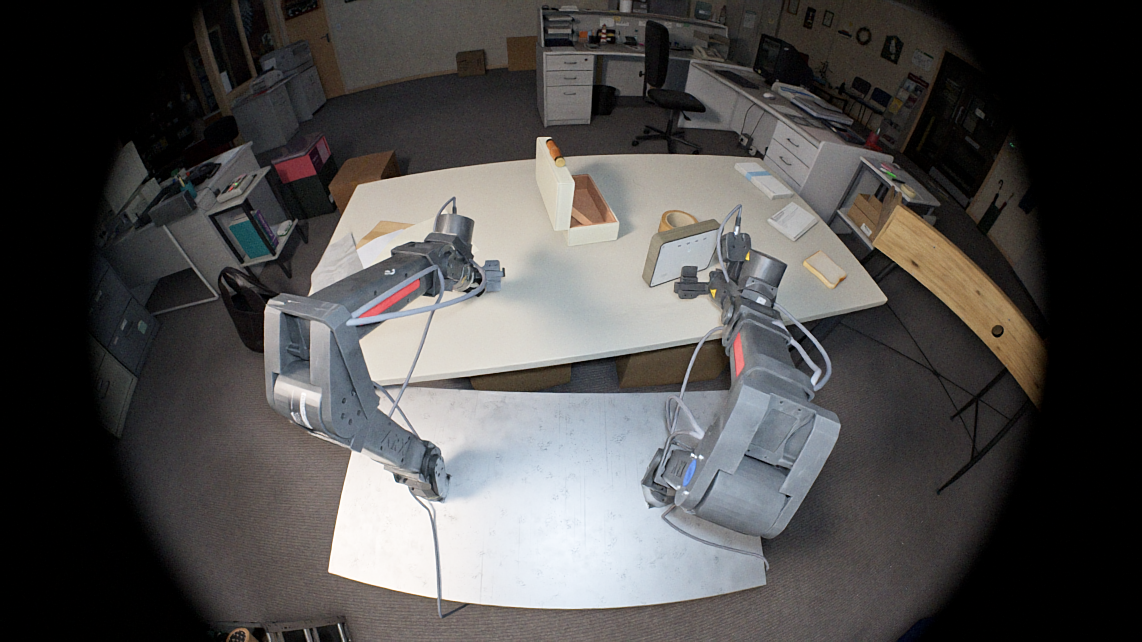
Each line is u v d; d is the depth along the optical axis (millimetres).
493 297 742
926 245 767
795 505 201
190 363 1349
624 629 843
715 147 2962
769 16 3966
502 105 3511
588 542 499
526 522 518
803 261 853
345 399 255
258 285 1230
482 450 595
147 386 1196
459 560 470
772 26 4107
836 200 1911
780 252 871
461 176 1069
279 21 3089
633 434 621
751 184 1104
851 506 1039
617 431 625
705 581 449
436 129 3100
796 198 1073
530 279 778
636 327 700
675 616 863
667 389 1413
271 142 3148
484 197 987
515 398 664
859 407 1324
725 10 4188
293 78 3244
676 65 3204
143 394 1156
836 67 4813
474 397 661
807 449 200
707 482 221
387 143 2945
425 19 3904
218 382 1304
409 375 469
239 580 751
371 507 511
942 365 1448
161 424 1079
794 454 230
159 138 3333
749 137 2904
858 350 1534
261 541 887
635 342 677
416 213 940
